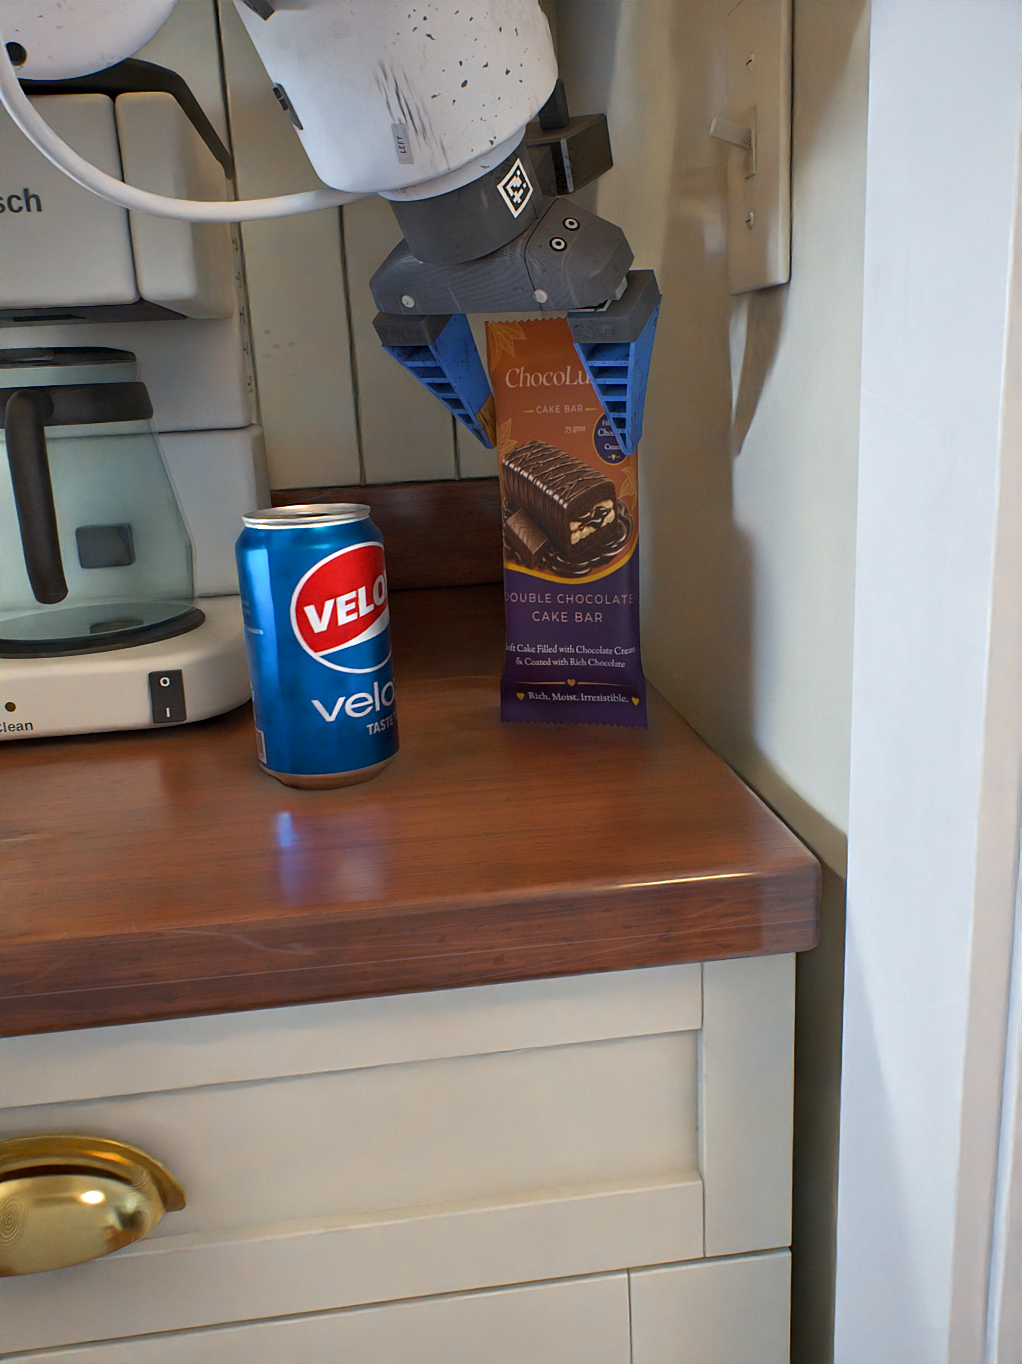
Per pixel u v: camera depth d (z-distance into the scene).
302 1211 0.453
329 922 0.388
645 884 0.399
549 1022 0.436
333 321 0.917
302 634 0.475
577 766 0.515
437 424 0.947
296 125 0.408
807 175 0.424
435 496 0.951
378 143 0.387
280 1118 0.441
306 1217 0.453
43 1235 0.403
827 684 0.445
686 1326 0.480
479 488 0.953
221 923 0.385
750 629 0.534
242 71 0.864
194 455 0.708
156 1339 0.450
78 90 0.511
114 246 0.523
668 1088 0.459
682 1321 0.479
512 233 0.438
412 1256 0.455
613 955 0.404
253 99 0.870
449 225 0.430
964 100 0.287
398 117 0.379
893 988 0.372
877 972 0.384
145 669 0.574
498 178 0.423
